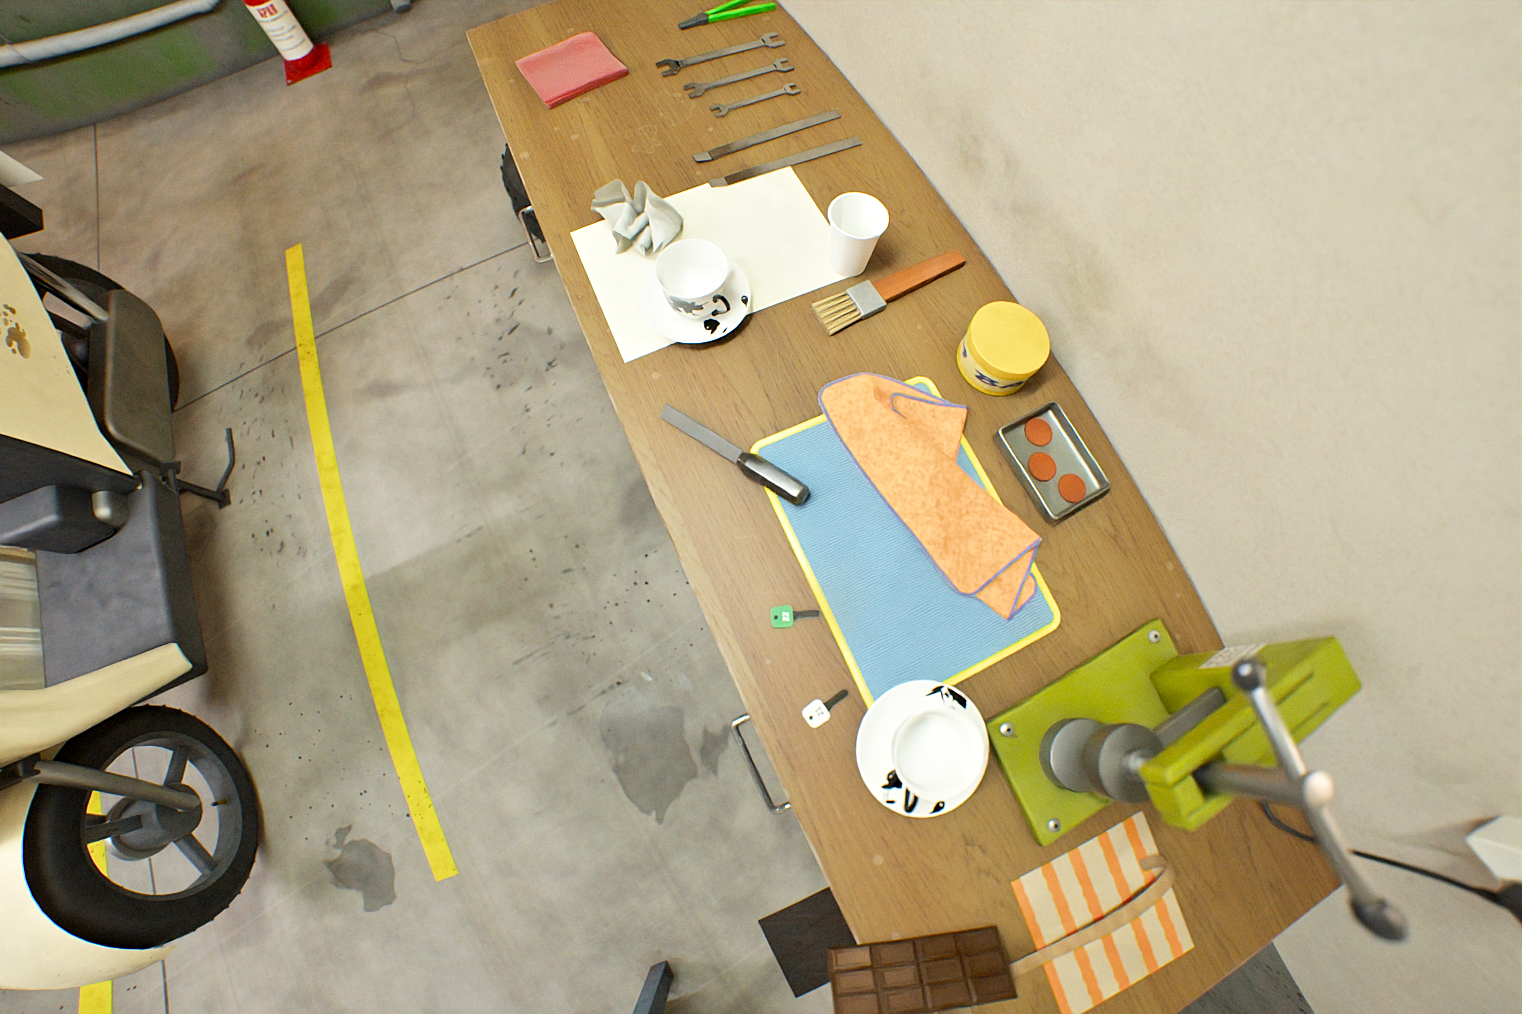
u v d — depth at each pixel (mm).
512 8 2111
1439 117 284
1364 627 438
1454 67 274
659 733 1335
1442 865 439
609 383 704
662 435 685
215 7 1843
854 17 778
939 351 721
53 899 804
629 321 729
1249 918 524
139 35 1819
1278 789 292
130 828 947
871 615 624
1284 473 475
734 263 731
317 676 1354
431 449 1535
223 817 1168
